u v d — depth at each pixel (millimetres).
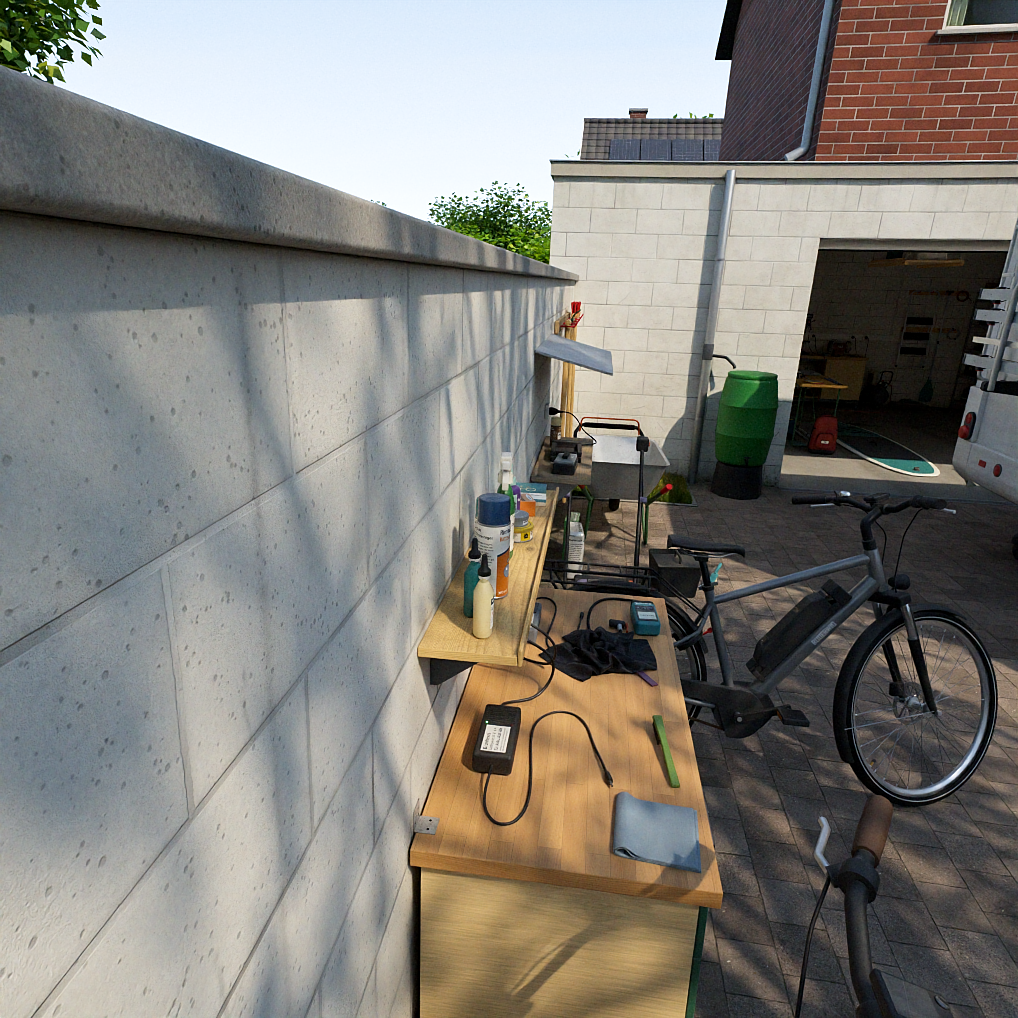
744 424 6082
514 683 1739
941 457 8217
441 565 1341
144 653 444
